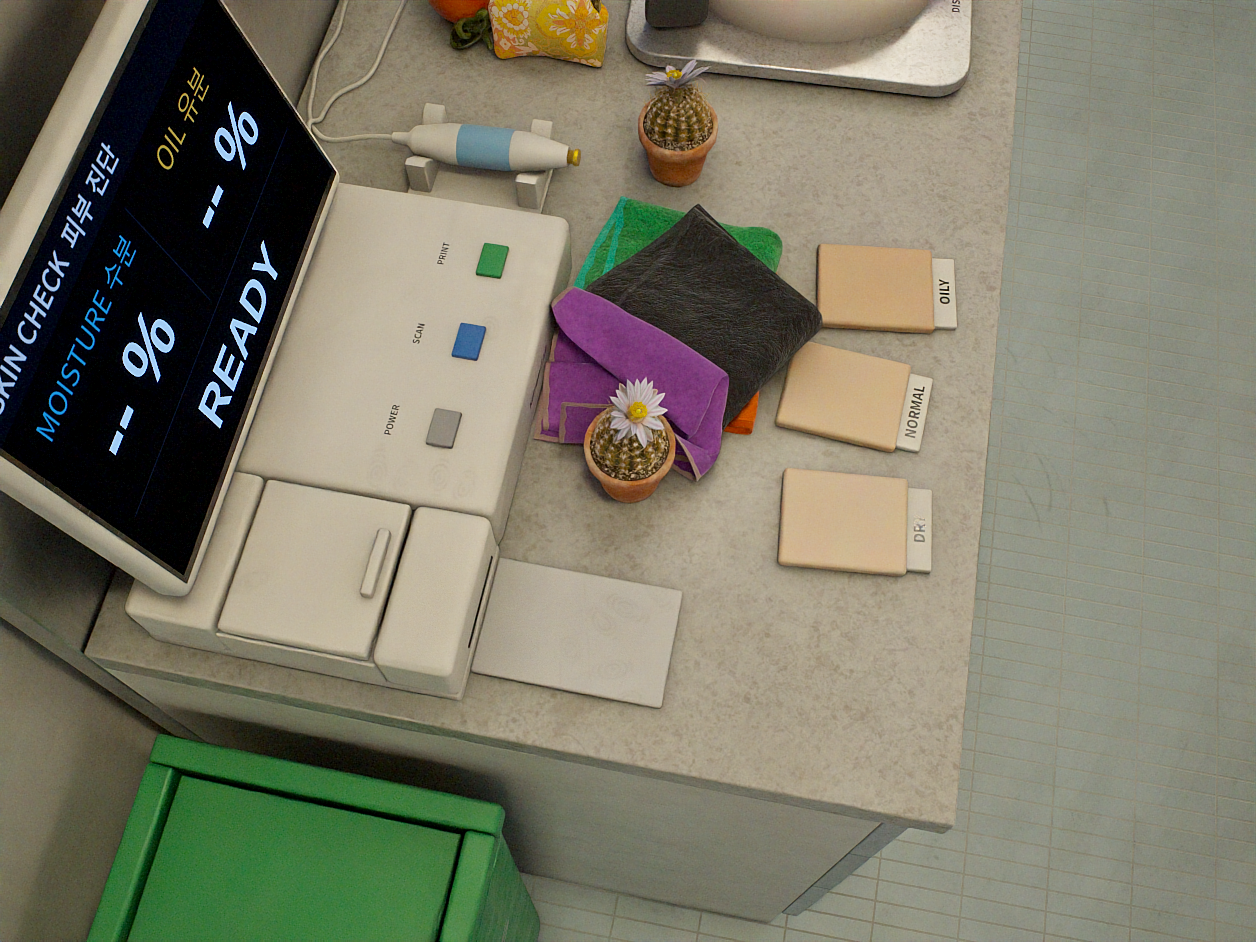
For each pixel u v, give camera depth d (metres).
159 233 0.689
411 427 0.810
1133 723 1.553
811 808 0.794
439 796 0.881
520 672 0.799
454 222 0.878
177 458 0.717
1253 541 1.654
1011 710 1.561
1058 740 1.545
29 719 0.858
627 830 1.025
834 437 0.869
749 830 0.912
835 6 0.974
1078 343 1.782
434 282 0.857
